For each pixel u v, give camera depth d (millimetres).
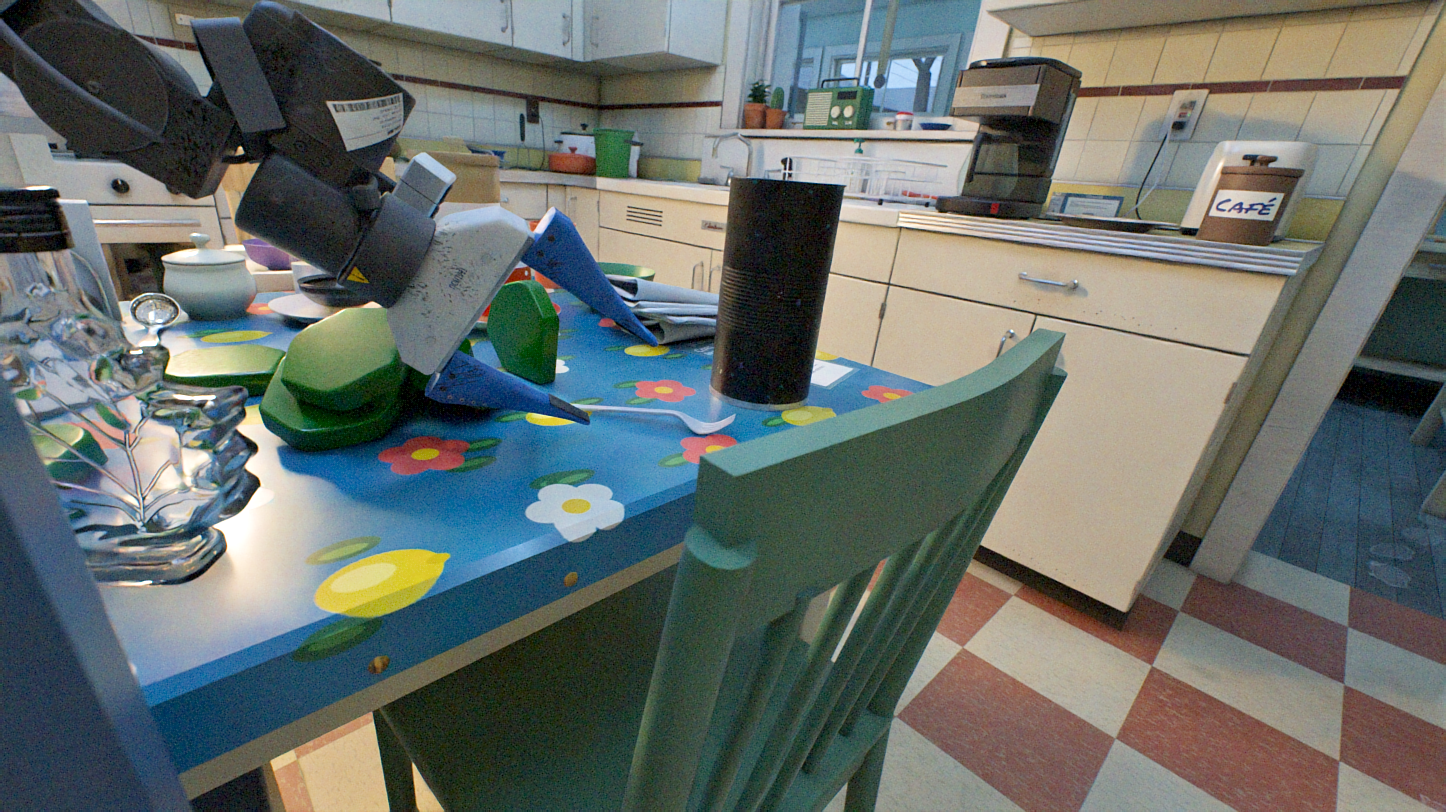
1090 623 1478
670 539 419
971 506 454
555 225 360
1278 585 1688
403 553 321
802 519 226
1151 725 1201
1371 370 3678
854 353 1738
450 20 2359
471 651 416
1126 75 1598
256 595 284
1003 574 1643
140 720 120
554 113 3097
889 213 1546
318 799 948
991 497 448
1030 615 1490
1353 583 1725
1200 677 1334
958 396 282
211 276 672
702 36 2474
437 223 352
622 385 592
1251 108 1441
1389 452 2737
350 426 420
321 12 2150
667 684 226
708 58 2532
